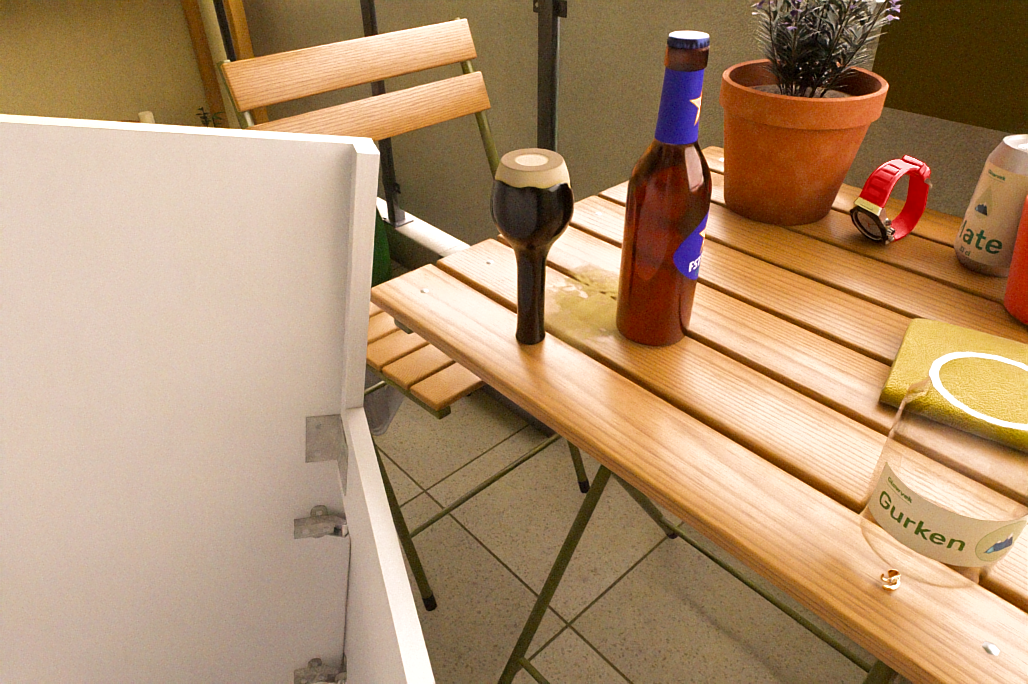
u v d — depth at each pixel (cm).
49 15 217.3
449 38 107.1
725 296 61.1
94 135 49.3
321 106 219.2
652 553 125.3
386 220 211.9
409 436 151.4
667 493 42.6
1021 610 35.8
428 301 61.2
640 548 126.2
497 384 52.4
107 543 69.3
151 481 67.0
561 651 110.2
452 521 131.9
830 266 65.2
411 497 137.0
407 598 50.1
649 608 116.2
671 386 51.0
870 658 108.5
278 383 65.7
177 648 80.9
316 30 202.7
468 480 140.5
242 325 61.2
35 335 55.7
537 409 49.5
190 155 52.2
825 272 64.3
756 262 66.1
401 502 136.0
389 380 94.2
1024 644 34.2
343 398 67.6
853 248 68.2
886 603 36.1
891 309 59.6
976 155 90.3
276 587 80.9
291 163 55.0
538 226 47.5
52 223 51.6
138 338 58.7
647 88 124.3
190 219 54.7
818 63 66.1
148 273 56.0
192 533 72.2
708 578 120.8
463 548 126.8
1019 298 56.2
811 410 48.6
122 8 229.5
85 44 226.8
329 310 63.3
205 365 62.1
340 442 69.7
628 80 126.7
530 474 141.6
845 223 72.7
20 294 53.6
